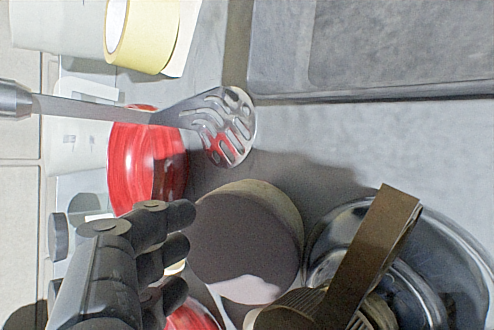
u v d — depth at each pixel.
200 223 0.156
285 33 0.167
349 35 0.155
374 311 0.085
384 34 0.141
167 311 0.117
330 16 0.163
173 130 0.255
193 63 0.285
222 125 0.249
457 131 0.122
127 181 0.349
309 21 0.173
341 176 0.163
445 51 0.122
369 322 0.084
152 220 0.099
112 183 0.334
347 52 0.156
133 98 0.411
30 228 0.486
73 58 0.419
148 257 0.110
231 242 0.152
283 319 0.076
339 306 0.060
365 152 0.152
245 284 0.157
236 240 0.150
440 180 0.127
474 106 0.117
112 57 0.258
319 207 0.175
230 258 0.156
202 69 0.273
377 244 0.053
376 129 0.148
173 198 0.250
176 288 0.123
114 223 0.084
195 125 0.256
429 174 0.130
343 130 0.162
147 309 0.108
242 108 0.228
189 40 0.286
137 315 0.052
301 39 0.175
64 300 0.051
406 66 0.133
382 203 0.052
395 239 0.050
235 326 0.238
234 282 0.160
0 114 0.126
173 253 0.122
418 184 0.133
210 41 0.262
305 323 0.070
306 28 0.174
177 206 0.115
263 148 0.211
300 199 0.186
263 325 0.082
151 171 0.335
